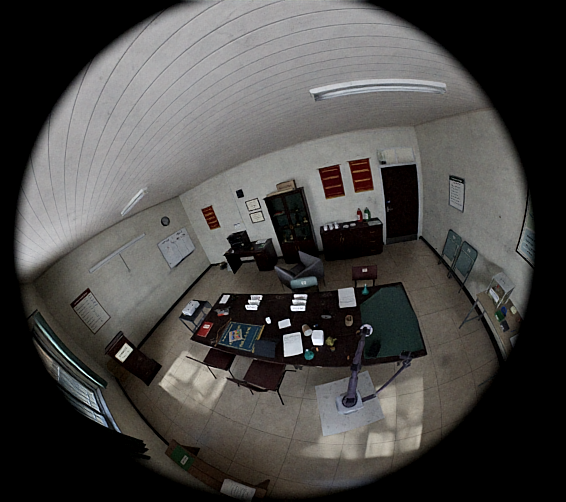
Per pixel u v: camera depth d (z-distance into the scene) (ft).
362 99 3.285
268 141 7.511
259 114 3.613
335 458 1.753
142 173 3.987
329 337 4.602
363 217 11.748
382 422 2.422
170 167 5.144
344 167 10.384
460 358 2.497
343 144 9.553
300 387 5.123
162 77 0.959
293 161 11.263
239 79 1.726
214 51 0.898
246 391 5.420
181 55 0.748
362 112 4.683
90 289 6.288
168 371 6.760
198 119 2.661
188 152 4.557
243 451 2.566
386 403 3.055
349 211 11.895
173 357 7.844
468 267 4.412
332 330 5.087
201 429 3.472
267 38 0.866
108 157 1.845
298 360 4.435
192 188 14.888
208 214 15.877
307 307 6.528
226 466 1.784
